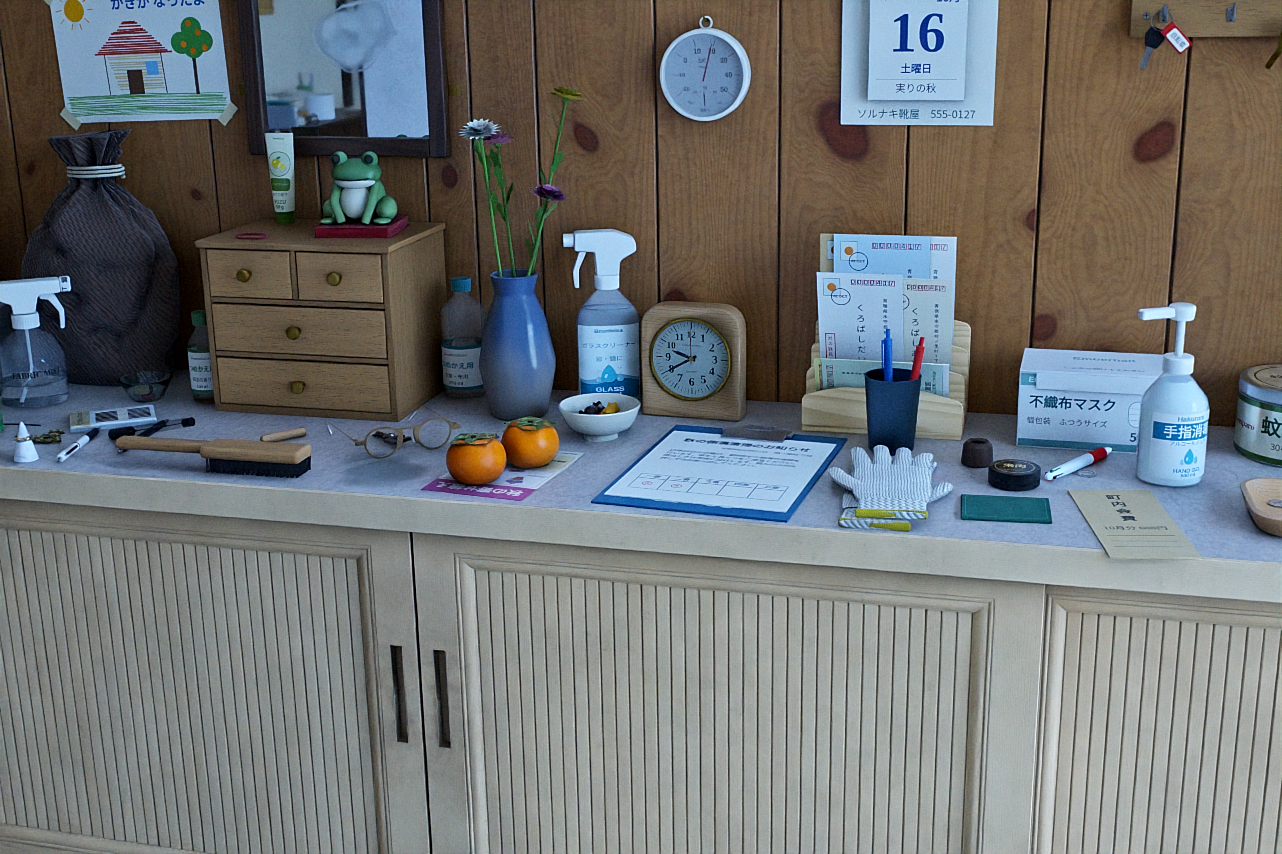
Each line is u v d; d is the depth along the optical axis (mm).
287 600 1901
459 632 1840
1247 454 1857
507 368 2032
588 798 1866
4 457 1959
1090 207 1957
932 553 1631
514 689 1851
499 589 1819
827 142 2021
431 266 2152
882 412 1876
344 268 2031
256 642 1931
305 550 1869
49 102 2305
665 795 1837
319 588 1884
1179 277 1952
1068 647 1684
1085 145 1938
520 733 1866
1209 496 1735
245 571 1907
